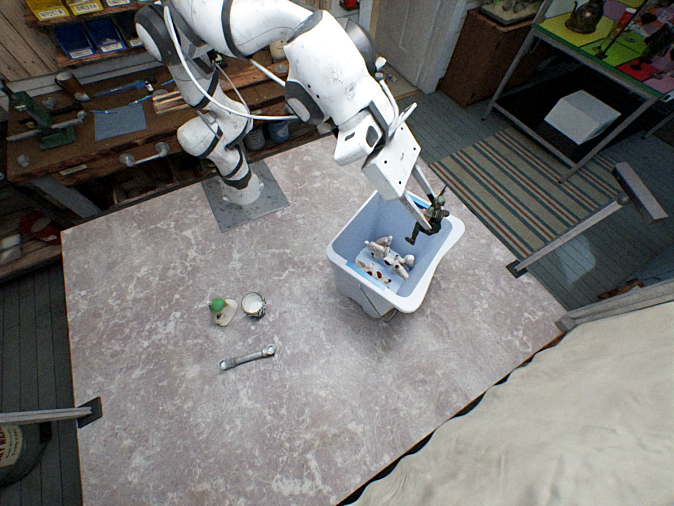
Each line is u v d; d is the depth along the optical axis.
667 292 0.681
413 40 2.839
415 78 3.026
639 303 0.738
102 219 1.127
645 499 0.284
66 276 1.002
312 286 1.007
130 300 0.964
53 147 1.277
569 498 0.341
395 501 0.589
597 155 2.617
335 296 0.991
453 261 1.072
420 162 1.334
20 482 1.359
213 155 0.911
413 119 2.819
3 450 1.244
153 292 0.981
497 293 1.012
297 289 1.000
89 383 0.836
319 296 0.989
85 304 0.954
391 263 0.953
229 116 0.847
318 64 0.357
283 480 0.735
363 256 1.052
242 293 0.987
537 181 2.433
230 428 0.789
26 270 1.682
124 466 0.741
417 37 2.782
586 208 2.296
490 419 0.689
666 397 0.397
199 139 0.844
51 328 1.721
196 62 0.681
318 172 1.285
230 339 0.909
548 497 0.364
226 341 0.905
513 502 0.395
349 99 0.385
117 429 0.781
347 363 0.882
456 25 2.499
